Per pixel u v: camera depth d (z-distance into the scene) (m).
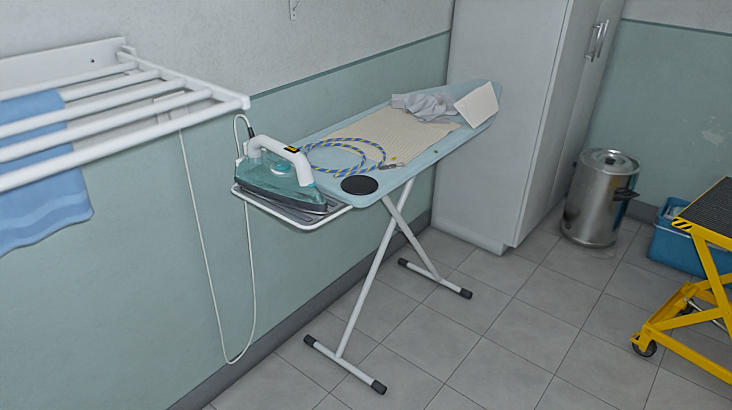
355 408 1.727
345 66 1.679
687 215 1.648
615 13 2.318
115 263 1.247
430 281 2.301
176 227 1.357
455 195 2.493
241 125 1.411
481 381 1.834
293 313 1.950
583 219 2.482
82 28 0.997
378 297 2.203
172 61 1.176
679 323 1.807
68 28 0.978
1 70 0.900
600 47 2.184
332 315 2.103
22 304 1.098
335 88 1.678
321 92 1.629
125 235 1.241
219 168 1.403
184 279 1.446
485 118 1.641
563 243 2.574
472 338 2.011
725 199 1.742
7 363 1.118
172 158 1.270
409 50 1.949
